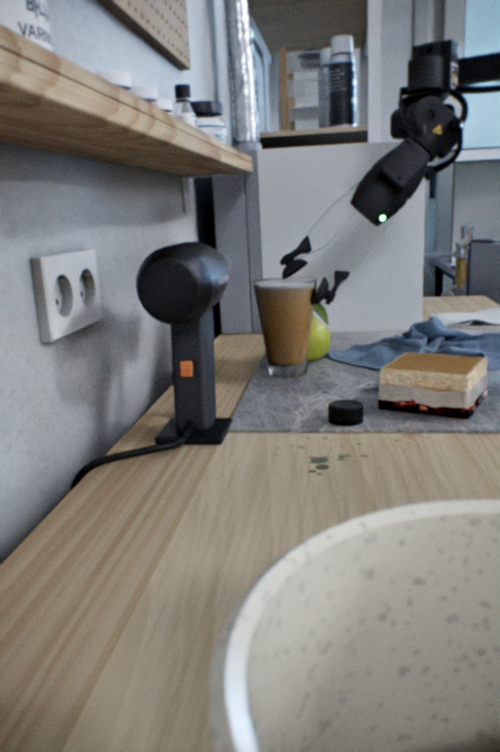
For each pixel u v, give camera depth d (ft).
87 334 2.145
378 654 0.369
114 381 2.392
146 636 1.141
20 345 1.700
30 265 1.757
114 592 1.279
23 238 1.722
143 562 1.384
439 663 0.382
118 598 1.258
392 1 8.103
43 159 1.842
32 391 1.763
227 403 2.499
